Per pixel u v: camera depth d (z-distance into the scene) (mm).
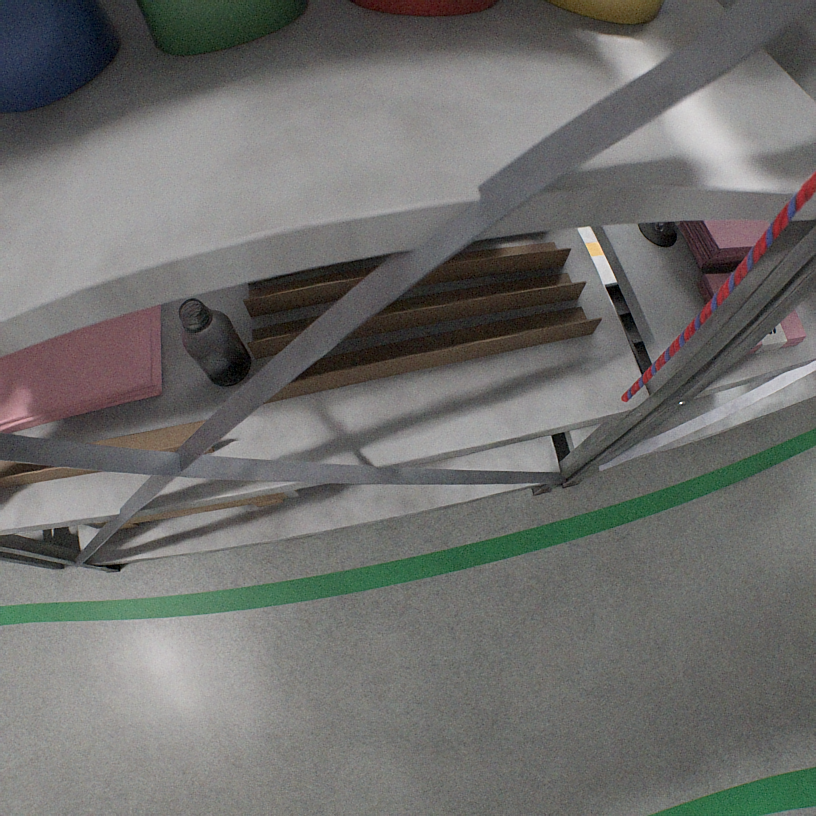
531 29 260
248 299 598
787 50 289
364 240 212
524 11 271
